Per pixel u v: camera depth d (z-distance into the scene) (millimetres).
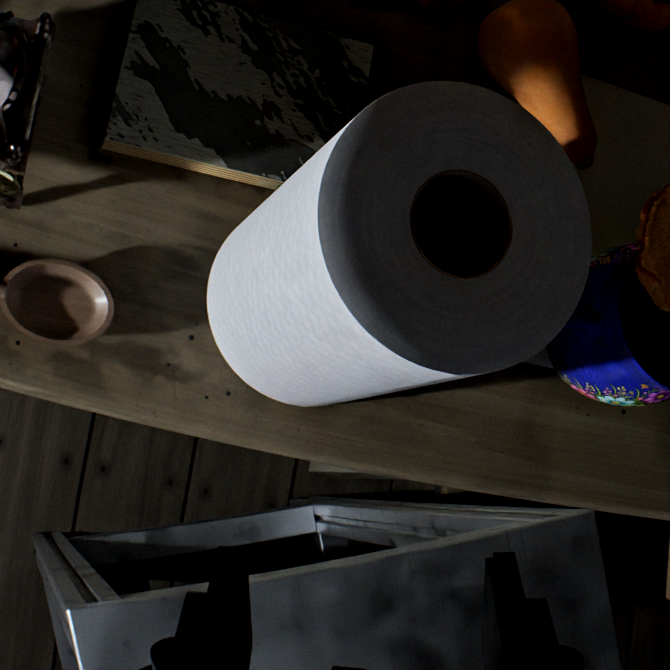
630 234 771
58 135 602
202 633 213
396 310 431
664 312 727
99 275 592
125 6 642
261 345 540
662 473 730
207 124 625
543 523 779
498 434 682
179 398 595
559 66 712
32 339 563
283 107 651
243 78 643
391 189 444
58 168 597
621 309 743
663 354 720
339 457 630
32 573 1230
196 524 1230
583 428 711
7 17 458
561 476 694
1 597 1200
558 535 782
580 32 799
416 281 438
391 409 654
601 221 762
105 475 1317
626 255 650
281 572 715
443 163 459
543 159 483
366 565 709
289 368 533
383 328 426
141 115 607
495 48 705
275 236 484
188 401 597
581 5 806
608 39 809
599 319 627
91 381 573
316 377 520
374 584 708
